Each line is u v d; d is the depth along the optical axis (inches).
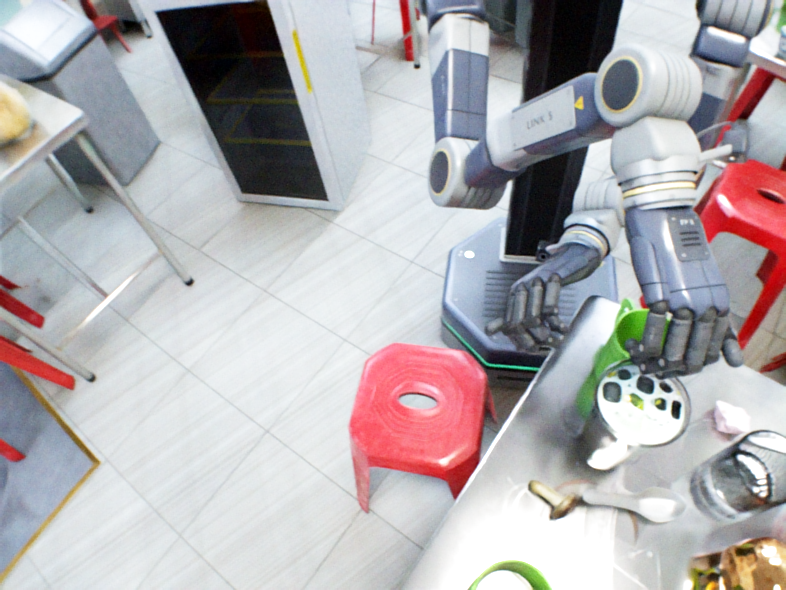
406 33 83.36
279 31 49.09
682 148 13.66
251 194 75.38
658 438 17.48
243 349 63.95
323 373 60.80
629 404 18.25
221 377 62.24
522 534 21.69
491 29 87.41
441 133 24.67
